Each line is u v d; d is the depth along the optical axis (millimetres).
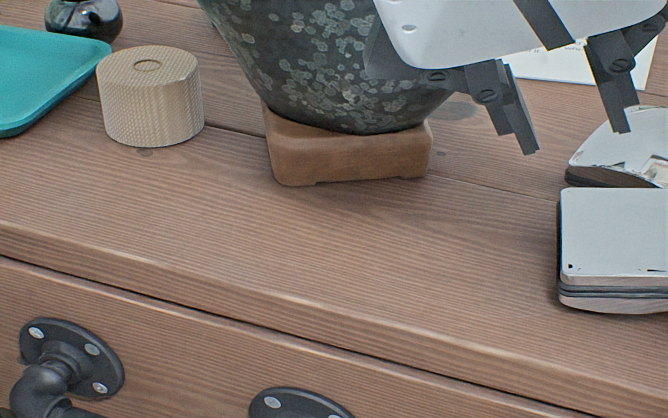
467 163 811
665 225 700
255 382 756
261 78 758
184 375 779
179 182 798
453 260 732
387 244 744
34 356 820
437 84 589
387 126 760
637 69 897
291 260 734
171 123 821
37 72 902
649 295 673
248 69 763
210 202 780
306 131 775
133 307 759
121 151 826
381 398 721
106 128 840
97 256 750
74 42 901
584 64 903
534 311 695
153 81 806
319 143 771
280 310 716
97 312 776
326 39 718
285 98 763
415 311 697
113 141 836
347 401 734
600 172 761
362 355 716
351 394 729
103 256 748
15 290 795
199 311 749
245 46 748
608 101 594
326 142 771
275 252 740
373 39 572
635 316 690
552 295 706
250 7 717
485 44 553
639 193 725
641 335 678
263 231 756
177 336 759
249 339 735
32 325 801
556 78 888
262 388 757
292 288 714
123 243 749
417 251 739
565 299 682
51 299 786
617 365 660
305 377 735
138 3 994
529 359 666
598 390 658
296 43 729
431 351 689
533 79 893
